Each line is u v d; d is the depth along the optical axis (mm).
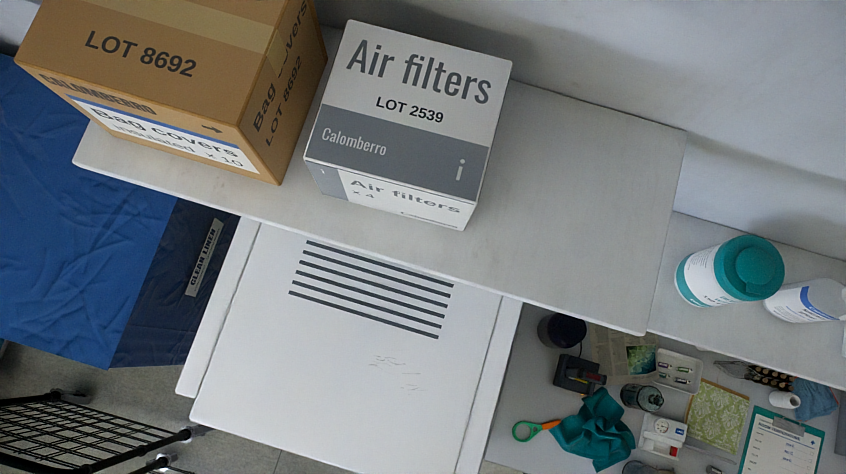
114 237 1161
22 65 560
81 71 556
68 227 1161
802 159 773
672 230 1069
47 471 1511
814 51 571
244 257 1147
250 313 1125
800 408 1713
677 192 997
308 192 747
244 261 1147
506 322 1141
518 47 716
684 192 989
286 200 743
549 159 769
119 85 555
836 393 1736
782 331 1038
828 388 1731
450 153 618
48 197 1171
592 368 1661
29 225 1157
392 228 741
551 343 1621
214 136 603
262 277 1140
